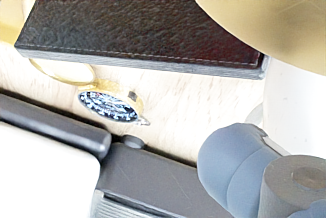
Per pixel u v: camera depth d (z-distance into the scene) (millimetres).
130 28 248
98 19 256
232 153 143
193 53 233
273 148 143
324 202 126
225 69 227
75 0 265
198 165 150
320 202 126
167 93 440
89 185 499
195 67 232
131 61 243
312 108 279
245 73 225
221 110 437
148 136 517
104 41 250
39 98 518
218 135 148
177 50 236
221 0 130
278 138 285
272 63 307
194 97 433
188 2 245
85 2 263
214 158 145
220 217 511
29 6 357
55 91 496
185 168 522
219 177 144
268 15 129
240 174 139
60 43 257
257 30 135
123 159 518
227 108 432
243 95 409
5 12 397
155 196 510
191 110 452
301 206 126
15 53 459
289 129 283
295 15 127
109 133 513
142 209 640
